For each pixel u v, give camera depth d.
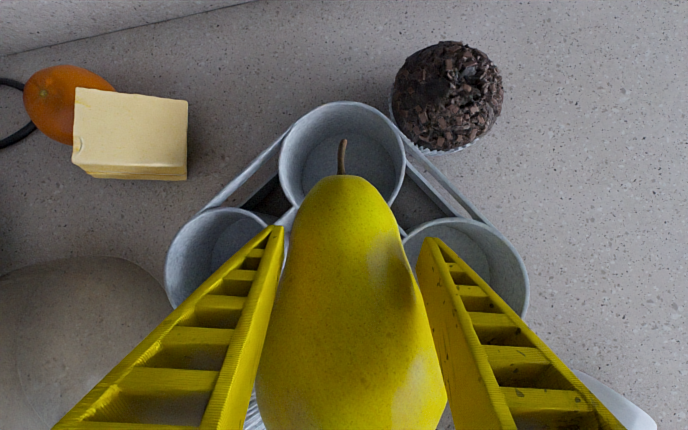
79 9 0.247
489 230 0.169
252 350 0.063
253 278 0.072
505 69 0.233
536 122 0.227
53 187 0.269
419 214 0.230
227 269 0.074
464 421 0.060
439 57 0.185
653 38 0.223
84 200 0.264
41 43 0.277
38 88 0.219
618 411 0.164
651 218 0.212
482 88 0.178
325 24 0.253
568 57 0.228
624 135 0.219
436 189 0.231
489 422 0.052
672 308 0.206
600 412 0.052
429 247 0.090
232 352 0.056
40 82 0.219
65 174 0.268
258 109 0.253
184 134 0.216
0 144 0.272
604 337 0.209
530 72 0.231
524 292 0.164
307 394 0.076
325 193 0.097
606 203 0.216
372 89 0.243
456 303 0.071
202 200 0.251
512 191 0.224
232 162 0.251
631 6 0.226
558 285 0.215
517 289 0.173
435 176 0.180
